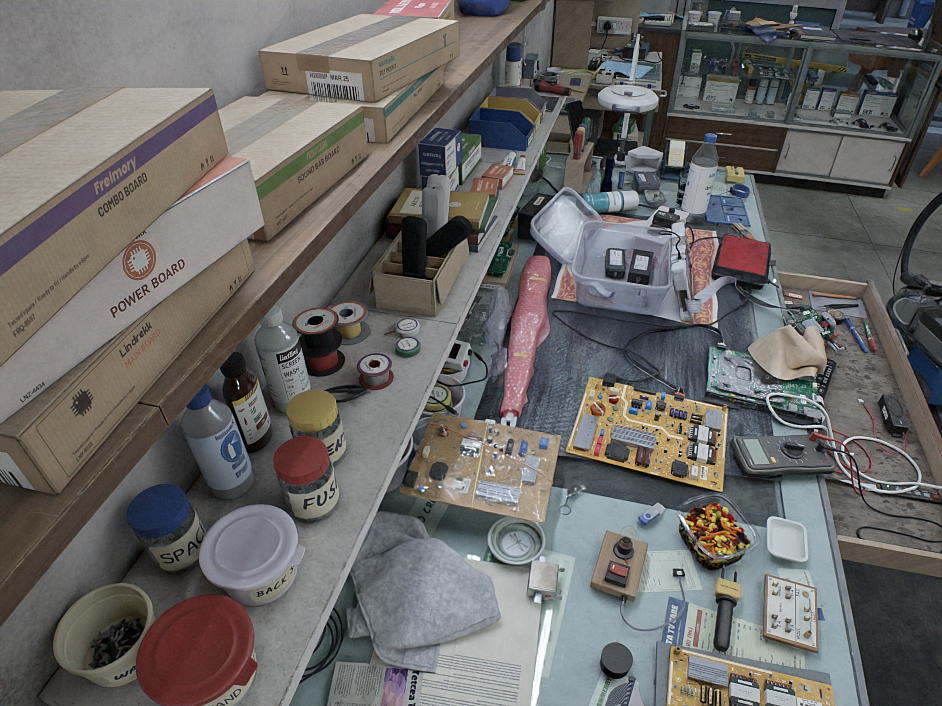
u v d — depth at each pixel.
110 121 0.373
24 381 0.321
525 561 0.967
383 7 0.989
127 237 0.347
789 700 0.798
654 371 1.348
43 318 0.289
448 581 0.922
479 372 1.371
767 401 1.238
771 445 1.137
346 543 0.730
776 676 0.835
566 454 1.165
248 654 0.558
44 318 0.290
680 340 1.432
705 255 1.730
